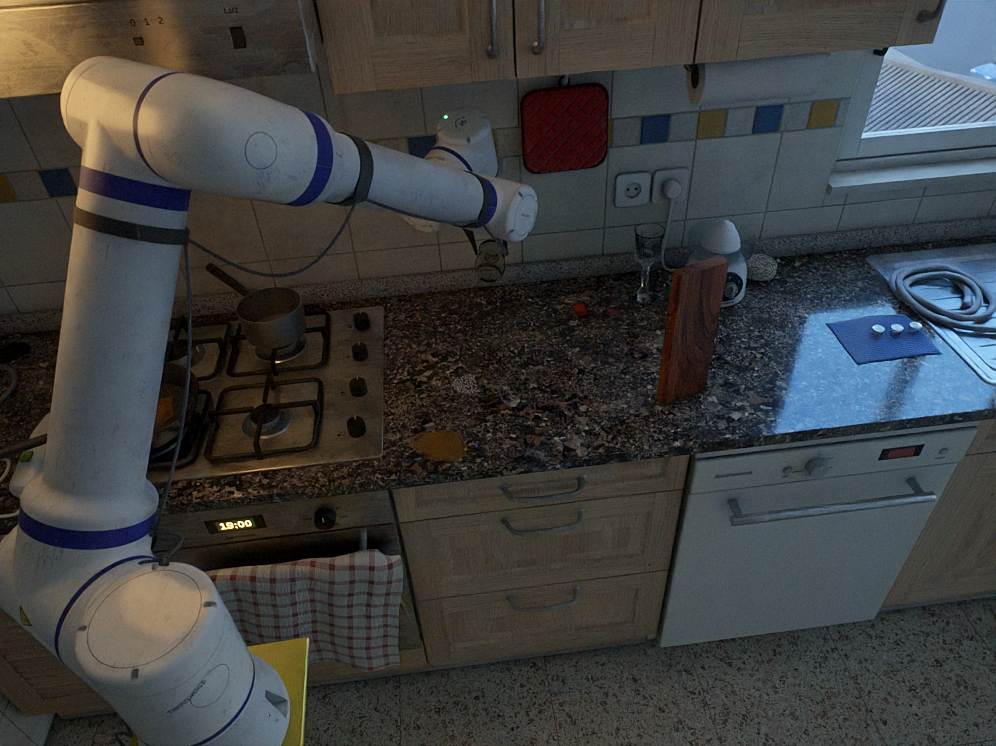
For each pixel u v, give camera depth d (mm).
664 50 1185
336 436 1418
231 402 1510
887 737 1807
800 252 1853
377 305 1770
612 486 1480
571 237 1770
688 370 1419
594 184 1686
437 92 1510
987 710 1846
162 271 854
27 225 1593
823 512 1493
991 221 1859
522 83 1518
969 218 1861
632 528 1584
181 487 1342
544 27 1103
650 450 1366
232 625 898
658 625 1884
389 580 1441
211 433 1418
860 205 1806
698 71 1367
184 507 1321
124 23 938
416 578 1606
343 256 1732
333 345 1644
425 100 1518
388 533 1454
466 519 1495
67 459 871
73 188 1552
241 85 1457
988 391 1441
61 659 878
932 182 1763
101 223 805
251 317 1631
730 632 1890
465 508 1472
